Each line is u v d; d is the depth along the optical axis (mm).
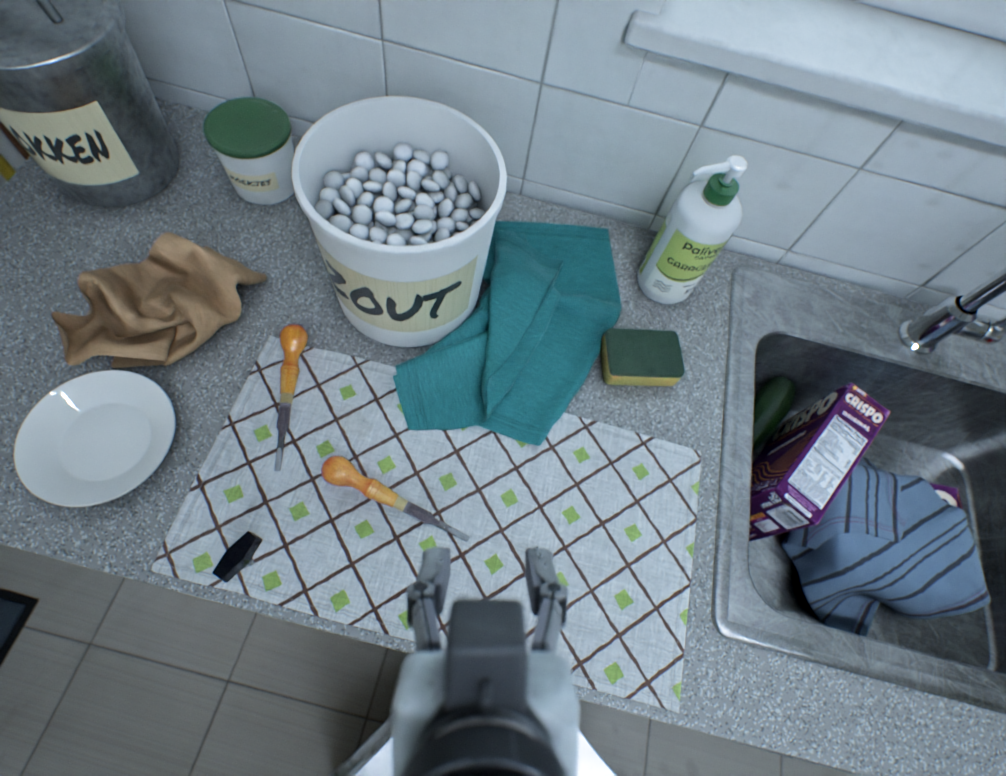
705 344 737
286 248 725
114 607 1322
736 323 753
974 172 649
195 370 639
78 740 1206
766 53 575
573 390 672
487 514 605
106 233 703
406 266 524
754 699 557
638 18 575
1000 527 820
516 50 650
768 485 688
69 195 710
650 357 680
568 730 157
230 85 791
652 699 546
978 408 801
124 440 587
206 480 586
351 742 1261
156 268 677
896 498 779
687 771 1314
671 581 597
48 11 557
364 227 574
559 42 630
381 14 651
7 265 668
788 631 588
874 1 631
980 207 686
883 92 578
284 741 1248
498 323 677
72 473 567
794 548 797
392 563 572
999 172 642
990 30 630
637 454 657
